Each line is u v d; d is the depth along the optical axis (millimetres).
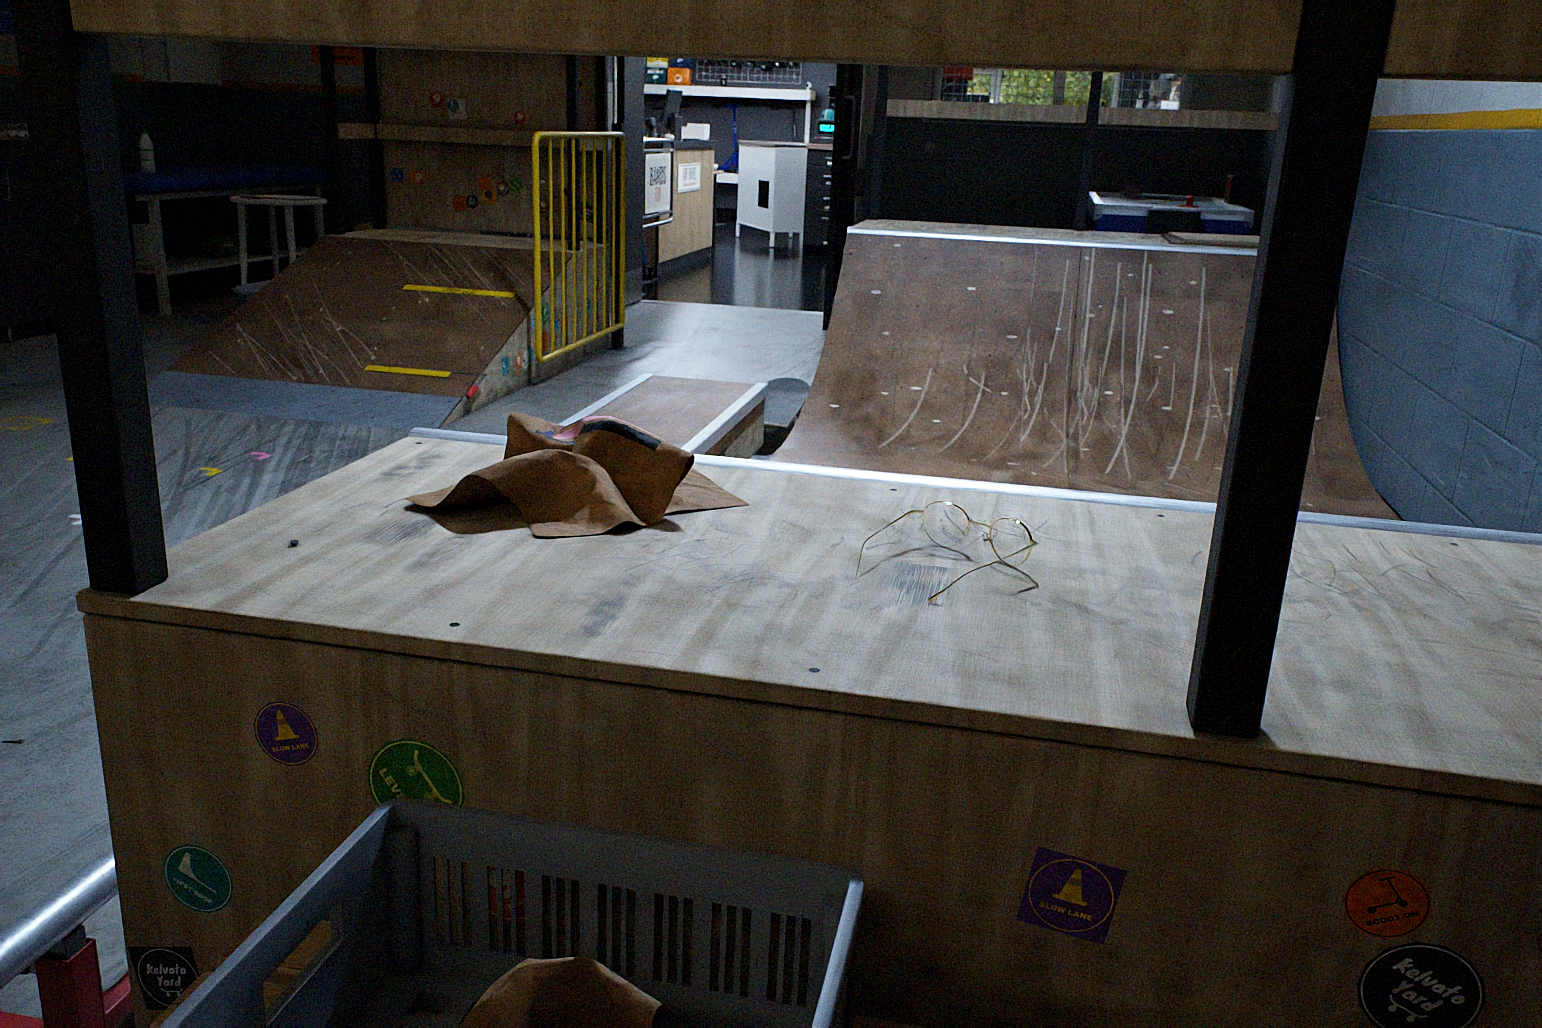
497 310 5154
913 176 7196
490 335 4983
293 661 1003
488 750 988
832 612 1053
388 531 1207
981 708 891
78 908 1408
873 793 926
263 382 4744
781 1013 909
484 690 972
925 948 954
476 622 1002
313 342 4985
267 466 3923
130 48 6967
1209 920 897
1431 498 3336
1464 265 3278
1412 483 3506
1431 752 855
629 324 6874
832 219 6700
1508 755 855
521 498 1267
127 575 1023
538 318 5040
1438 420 3347
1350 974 886
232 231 7989
